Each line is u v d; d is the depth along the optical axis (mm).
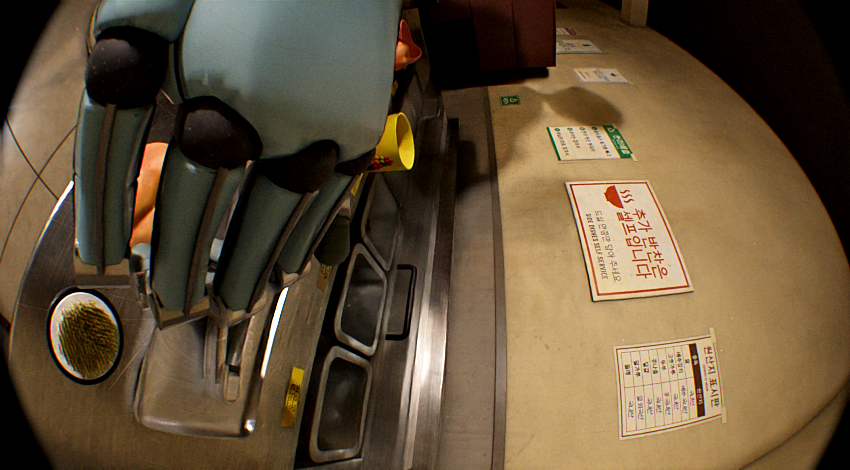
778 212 531
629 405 447
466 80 1364
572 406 484
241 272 72
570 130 960
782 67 485
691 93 986
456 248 770
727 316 462
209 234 52
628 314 557
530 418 493
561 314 603
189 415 149
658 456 363
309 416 325
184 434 132
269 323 260
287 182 57
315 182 61
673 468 333
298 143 51
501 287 671
